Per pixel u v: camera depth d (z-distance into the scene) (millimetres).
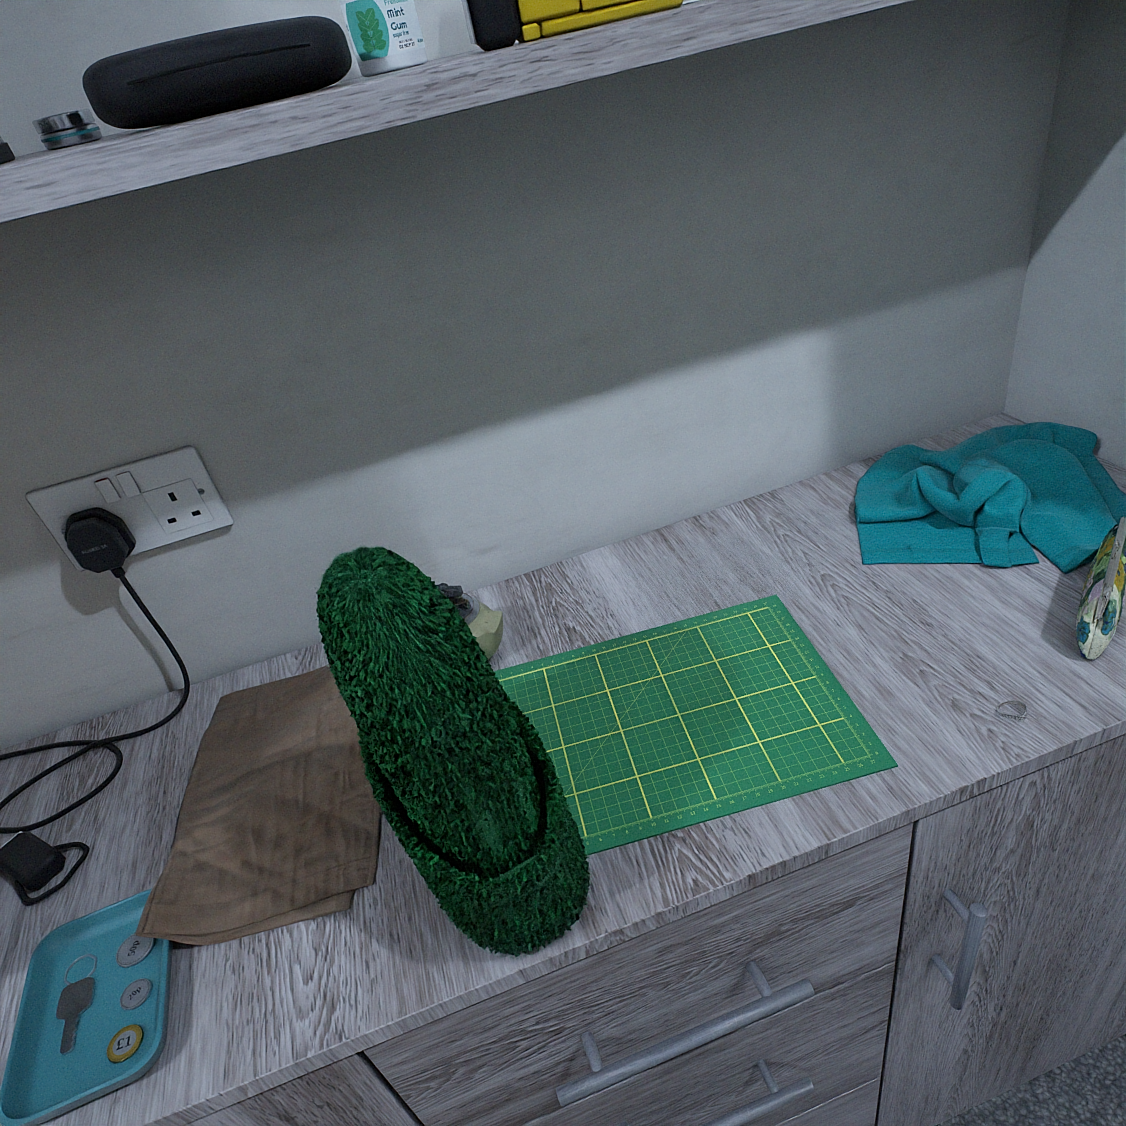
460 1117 588
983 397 942
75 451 665
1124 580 617
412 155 623
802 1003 667
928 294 840
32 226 574
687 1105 710
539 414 777
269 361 674
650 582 802
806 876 551
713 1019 567
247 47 456
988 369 921
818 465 921
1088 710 579
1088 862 690
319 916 557
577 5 487
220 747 714
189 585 762
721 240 738
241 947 550
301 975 525
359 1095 527
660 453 845
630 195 691
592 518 864
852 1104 849
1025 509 761
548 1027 555
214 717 750
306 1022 498
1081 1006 911
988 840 608
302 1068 485
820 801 559
